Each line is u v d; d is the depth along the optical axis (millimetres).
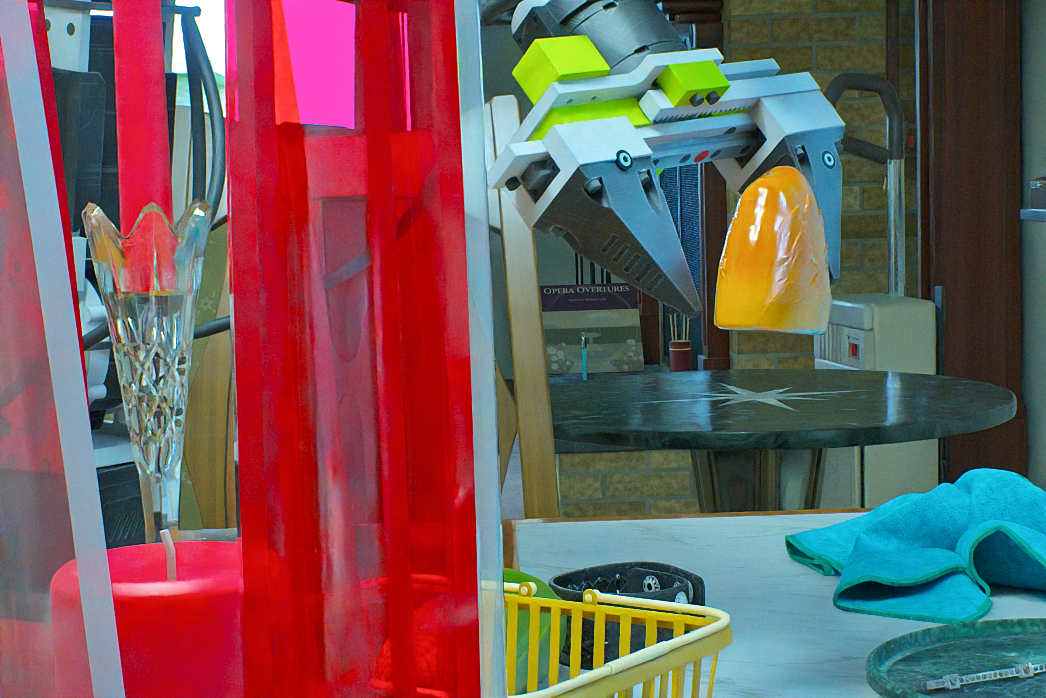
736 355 4982
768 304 804
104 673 303
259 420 321
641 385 2795
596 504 4987
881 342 3632
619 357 6305
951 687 935
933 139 4266
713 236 5053
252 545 324
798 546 1225
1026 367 4382
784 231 815
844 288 4973
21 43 293
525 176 808
